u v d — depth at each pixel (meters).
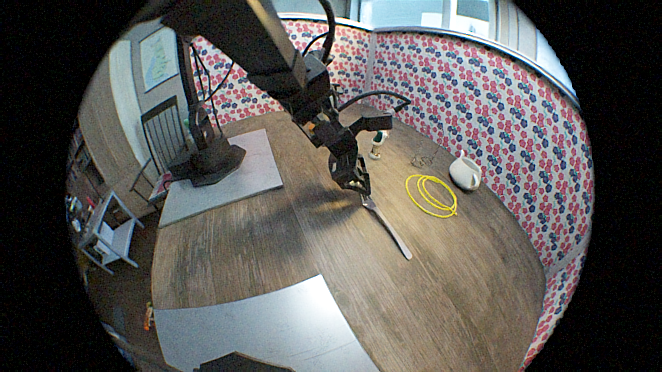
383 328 0.157
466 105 0.399
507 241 0.236
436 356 0.100
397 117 0.792
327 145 0.231
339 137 0.229
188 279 0.171
